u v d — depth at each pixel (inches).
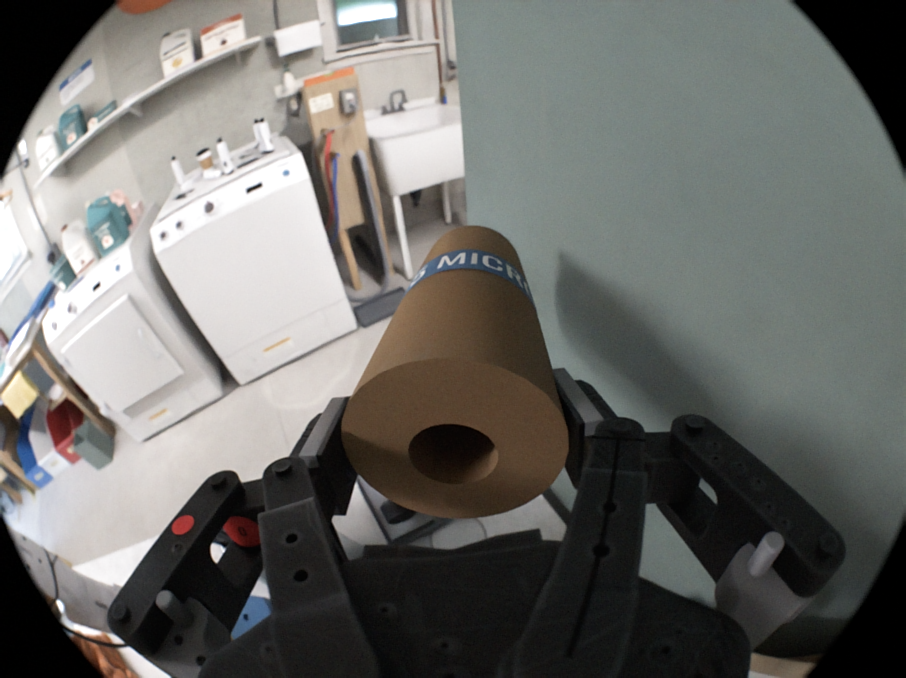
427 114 72.16
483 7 6.62
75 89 18.99
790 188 3.29
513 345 3.68
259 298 53.73
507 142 9.54
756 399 5.58
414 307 4.55
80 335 32.88
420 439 4.35
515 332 3.97
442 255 6.46
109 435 53.38
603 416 3.54
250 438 55.76
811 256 3.42
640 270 7.59
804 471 4.42
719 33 2.63
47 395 47.31
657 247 6.81
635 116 5.48
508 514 17.28
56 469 42.94
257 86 50.64
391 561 2.00
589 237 8.66
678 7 2.87
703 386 7.03
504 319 4.14
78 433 44.71
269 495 2.62
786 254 3.93
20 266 28.68
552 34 5.71
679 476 2.66
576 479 3.47
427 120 73.23
